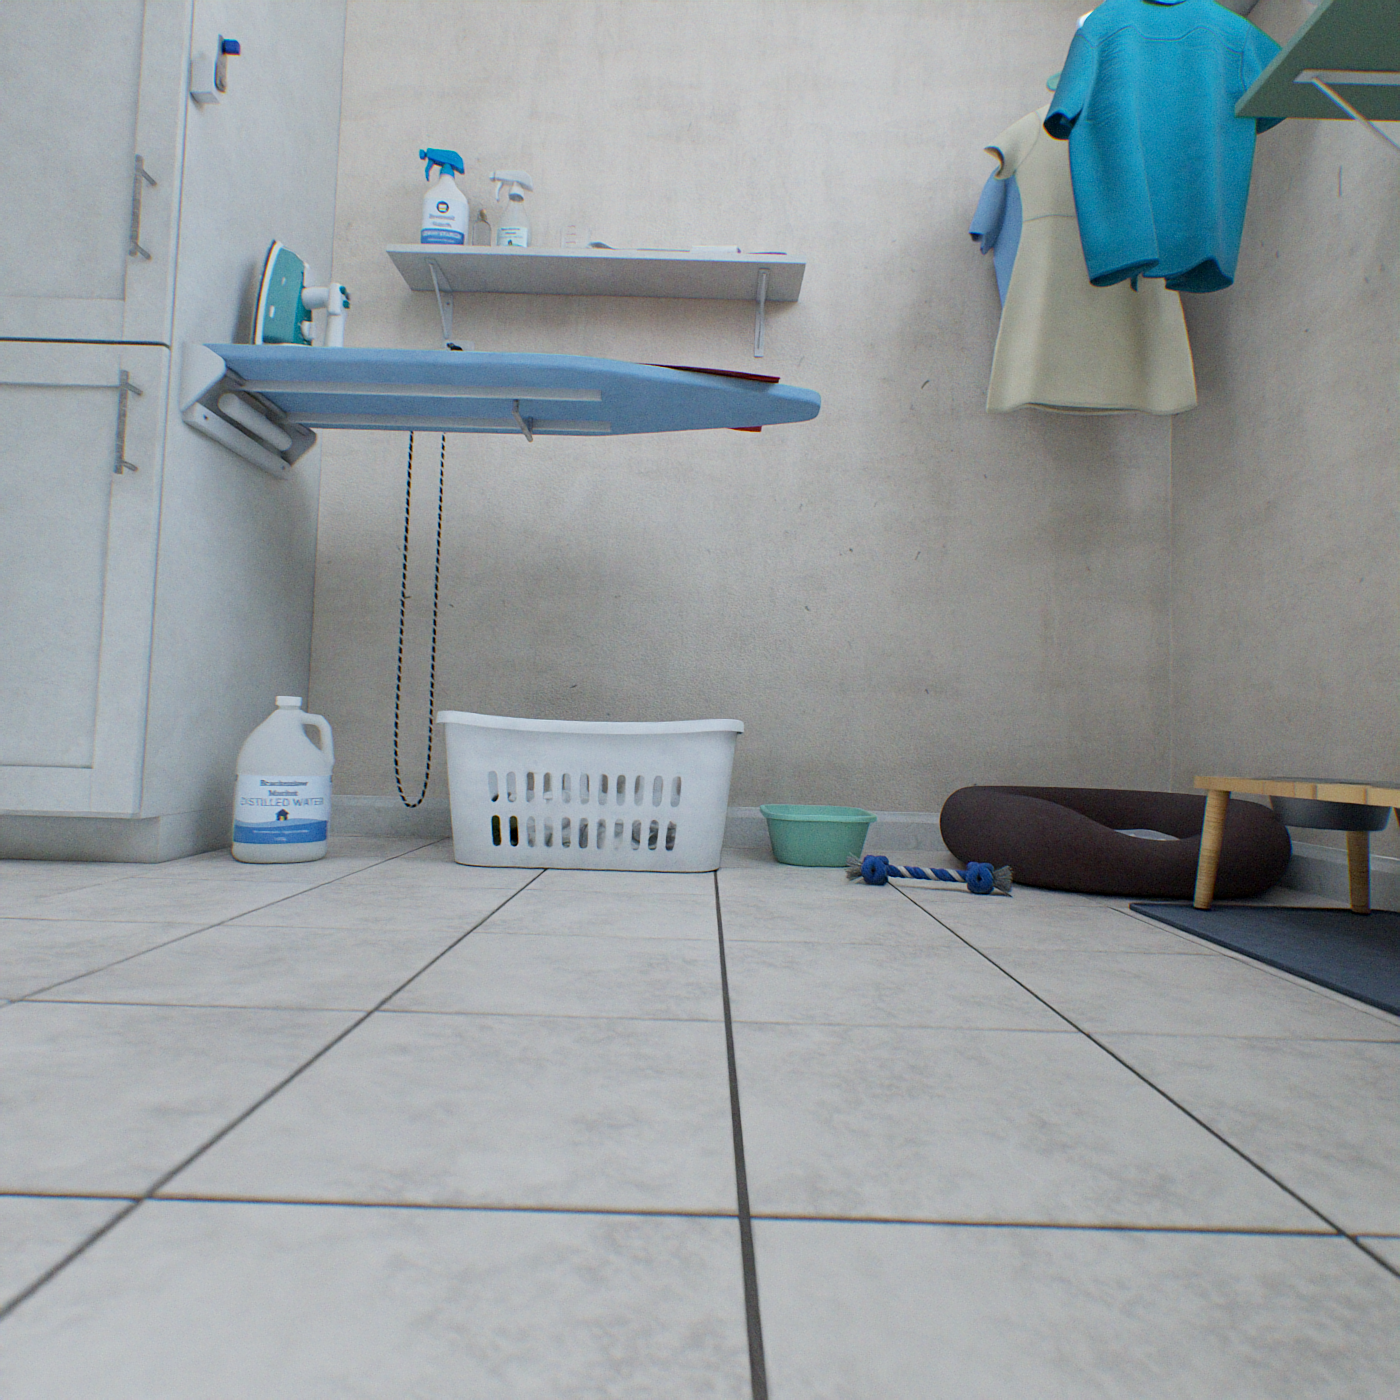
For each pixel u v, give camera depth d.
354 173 2.094
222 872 1.410
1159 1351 0.346
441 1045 0.659
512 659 2.028
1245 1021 0.780
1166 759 2.016
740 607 2.035
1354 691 1.451
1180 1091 0.613
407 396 1.663
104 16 1.496
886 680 2.026
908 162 2.095
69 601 1.439
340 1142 0.500
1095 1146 0.524
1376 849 1.394
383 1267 0.384
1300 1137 0.545
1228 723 1.797
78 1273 0.374
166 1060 0.614
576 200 2.090
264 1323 0.346
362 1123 0.525
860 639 2.031
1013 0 2.118
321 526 2.046
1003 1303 0.373
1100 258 1.536
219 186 1.600
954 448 2.056
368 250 2.083
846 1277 0.388
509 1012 0.743
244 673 1.738
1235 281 1.819
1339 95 1.312
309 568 2.007
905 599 2.036
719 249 1.953
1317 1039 0.740
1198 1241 0.425
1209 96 1.532
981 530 2.045
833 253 2.083
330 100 2.042
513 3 2.118
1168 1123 0.560
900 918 1.200
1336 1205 0.463
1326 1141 0.540
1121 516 2.047
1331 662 1.507
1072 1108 0.578
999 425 2.059
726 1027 0.728
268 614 1.826
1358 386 1.463
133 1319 0.346
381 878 1.397
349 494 2.050
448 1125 0.525
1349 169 1.499
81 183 1.479
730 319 2.074
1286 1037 0.740
